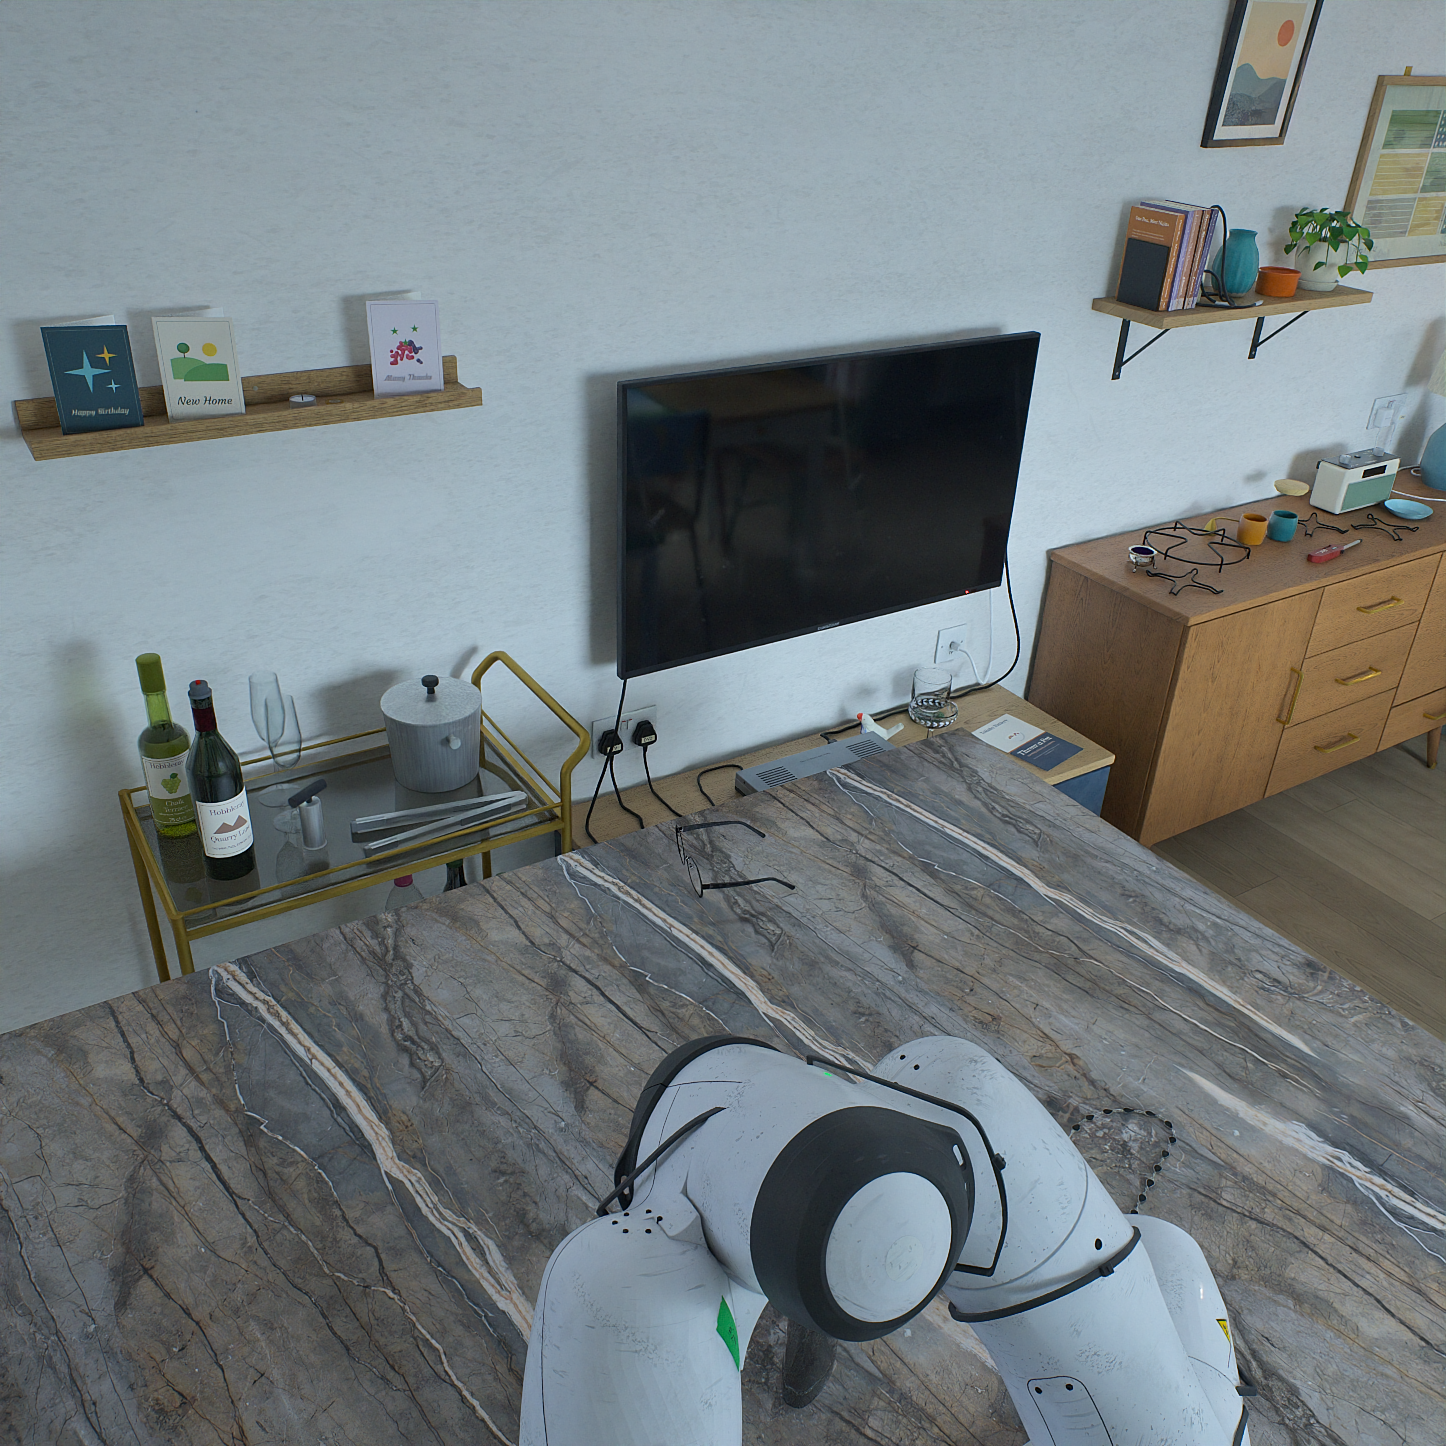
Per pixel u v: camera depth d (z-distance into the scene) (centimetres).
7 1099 143.6
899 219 247.0
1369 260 329.4
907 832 196.8
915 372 251.8
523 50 196.2
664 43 207.5
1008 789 208.7
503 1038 155.2
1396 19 297.4
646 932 173.5
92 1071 147.7
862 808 202.0
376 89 187.5
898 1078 70.7
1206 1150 145.0
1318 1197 140.0
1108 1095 151.6
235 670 214.5
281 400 198.3
